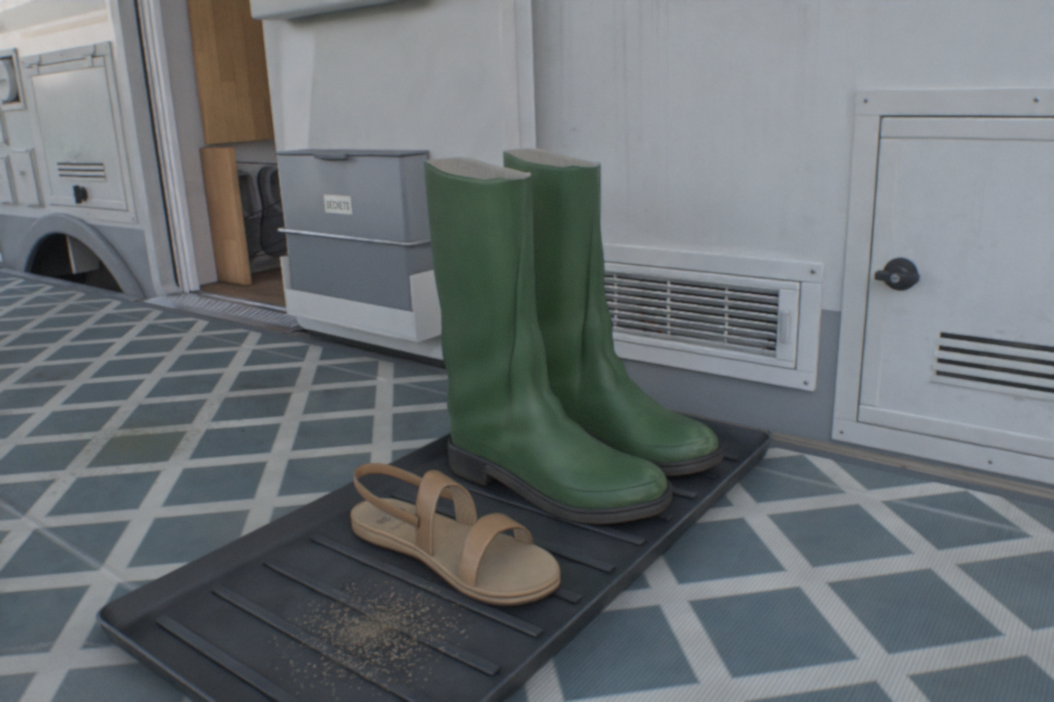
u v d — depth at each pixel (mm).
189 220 2056
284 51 1473
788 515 894
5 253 2635
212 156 2109
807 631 701
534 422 916
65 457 1116
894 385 1036
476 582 756
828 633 696
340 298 1439
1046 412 936
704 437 971
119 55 1922
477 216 876
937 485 944
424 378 1383
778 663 663
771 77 1037
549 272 1016
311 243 1453
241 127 2174
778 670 655
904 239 984
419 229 1310
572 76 1209
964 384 980
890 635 689
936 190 949
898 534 845
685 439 968
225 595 772
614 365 1044
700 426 983
